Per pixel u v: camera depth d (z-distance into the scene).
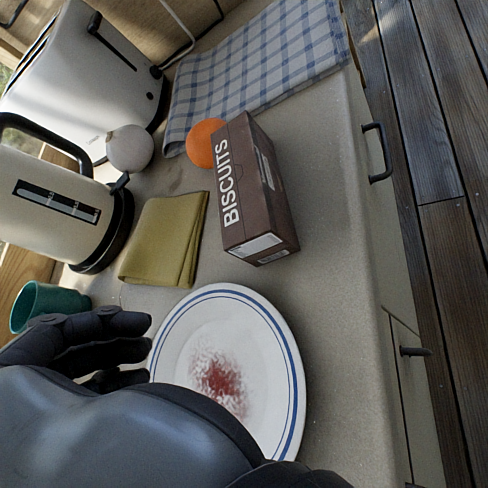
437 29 1.207
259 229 0.245
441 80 1.126
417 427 0.435
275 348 0.253
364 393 0.213
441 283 0.909
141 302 0.401
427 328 0.893
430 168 1.042
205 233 0.372
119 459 0.055
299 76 0.354
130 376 0.161
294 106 0.354
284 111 0.361
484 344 0.805
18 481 0.063
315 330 0.249
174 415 0.061
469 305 0.852
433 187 1.015
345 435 0.211
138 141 0.466
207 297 0.314
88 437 0.059
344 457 0.207
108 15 0.553
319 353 0.241
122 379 0.160
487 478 0.721
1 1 0.539
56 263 0.610
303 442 0.226
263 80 0.394
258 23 0.451
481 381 0.784
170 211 0.412
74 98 0.472
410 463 0.330
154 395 0.066
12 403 0.077
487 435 0.745
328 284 0.256
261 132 0.329
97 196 0.456
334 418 0.219
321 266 0.265
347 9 1.558
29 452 0.065
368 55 1.374
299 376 0.229
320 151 0.308
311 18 0.377
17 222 0.387
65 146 0.493
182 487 0.050
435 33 1.207
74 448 0.059
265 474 0.052
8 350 0.109
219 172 0.301
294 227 0.293
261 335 0.269
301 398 0.222
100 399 0.069
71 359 0.149
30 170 0.391
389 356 0.336
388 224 0.610
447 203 0.973
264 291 0.292
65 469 0.057
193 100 0.477
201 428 0.058
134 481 0.052
